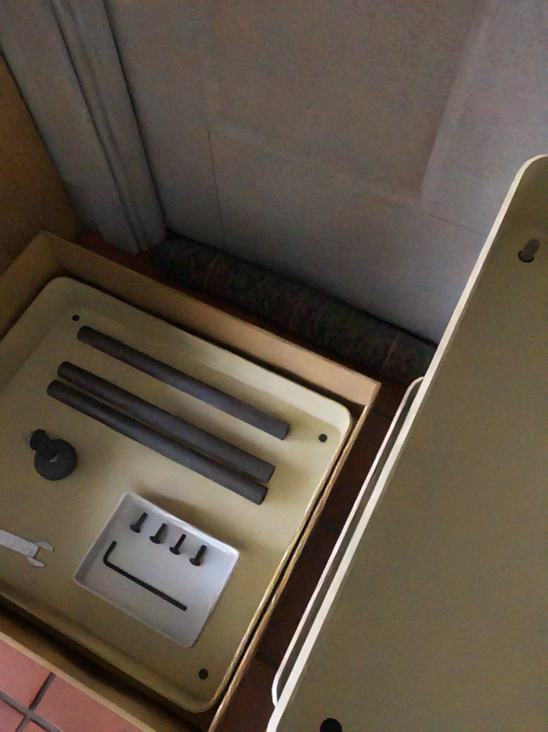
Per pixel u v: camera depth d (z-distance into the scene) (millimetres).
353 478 700
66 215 811
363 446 717
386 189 582
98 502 682
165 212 813
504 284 359
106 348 747
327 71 500
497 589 285
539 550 293
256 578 645
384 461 625
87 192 749
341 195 615
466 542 295
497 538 295
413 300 708
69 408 733
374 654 274
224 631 623
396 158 545
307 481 690
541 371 334
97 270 727
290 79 526
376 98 499
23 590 642
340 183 600
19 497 686
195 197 747
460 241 588
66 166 745
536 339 343
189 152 676
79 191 779
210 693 598
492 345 341
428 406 326
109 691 532
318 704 265
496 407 325
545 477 308
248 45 517
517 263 365
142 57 585
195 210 772
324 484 692
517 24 393
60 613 631
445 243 600
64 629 574
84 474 697
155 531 665
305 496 683
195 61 556
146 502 660
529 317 349
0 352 712
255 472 677
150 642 619
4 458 706
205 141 646
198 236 825
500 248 370
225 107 602
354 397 675
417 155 535
